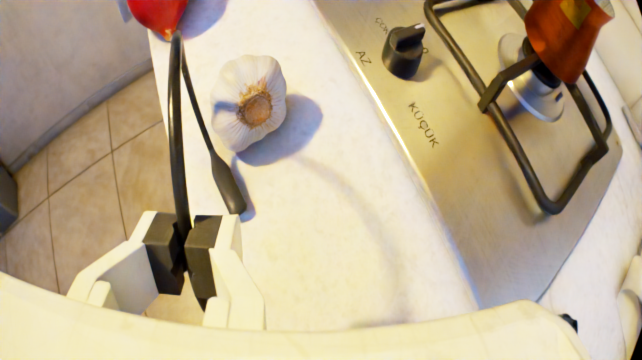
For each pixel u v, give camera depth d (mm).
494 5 308
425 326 57
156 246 84
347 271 212
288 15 291
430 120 243
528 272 201
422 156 231
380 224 224
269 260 212
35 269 983
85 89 1178
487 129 244
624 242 223
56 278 989
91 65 1115
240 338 53
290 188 231
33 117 1041
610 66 315
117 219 1110
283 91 217
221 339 52
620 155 251
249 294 71
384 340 54
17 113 948
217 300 69
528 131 247
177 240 95
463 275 205
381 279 211
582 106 218
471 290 200
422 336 54
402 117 242
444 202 219
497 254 206
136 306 82
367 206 229
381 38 270
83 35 984
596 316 196
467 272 202
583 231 215
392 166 240
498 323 54
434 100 250
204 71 264
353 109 256
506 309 58
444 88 255
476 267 203
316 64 271
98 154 1203
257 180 232
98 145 1218
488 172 230
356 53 262
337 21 275
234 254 84
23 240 1020
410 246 219
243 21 287
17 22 693
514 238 211
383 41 269
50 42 881
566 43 194
